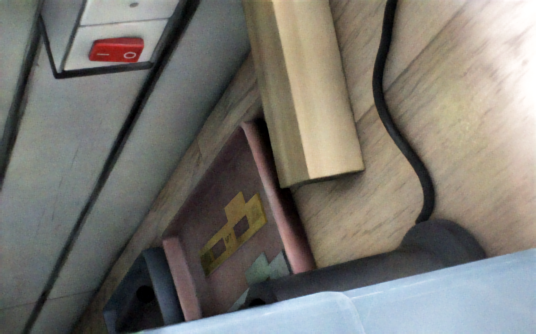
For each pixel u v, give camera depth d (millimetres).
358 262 556
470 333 310
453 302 313
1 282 1132
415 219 614
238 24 747
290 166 660
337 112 654
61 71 627
